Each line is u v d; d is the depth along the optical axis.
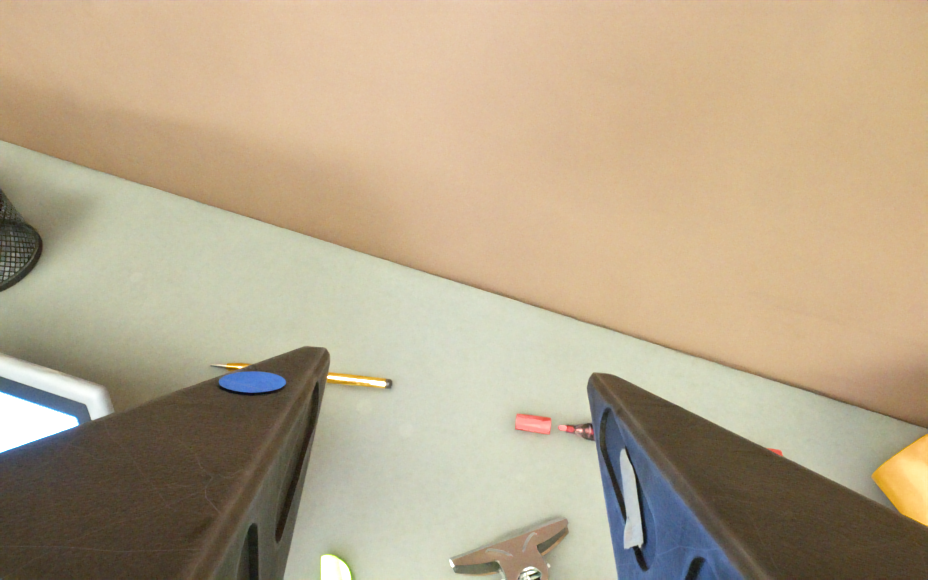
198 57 0.449
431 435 0.441
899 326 0.390
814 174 0.336
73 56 0.503
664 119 0.345
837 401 0.450
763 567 0.052
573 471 0.423
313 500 0.415
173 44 0.449
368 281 0.522
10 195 0.590
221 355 0.482
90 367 0.478
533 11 0.328
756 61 0.304
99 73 0.506
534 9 0.327
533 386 0.462
